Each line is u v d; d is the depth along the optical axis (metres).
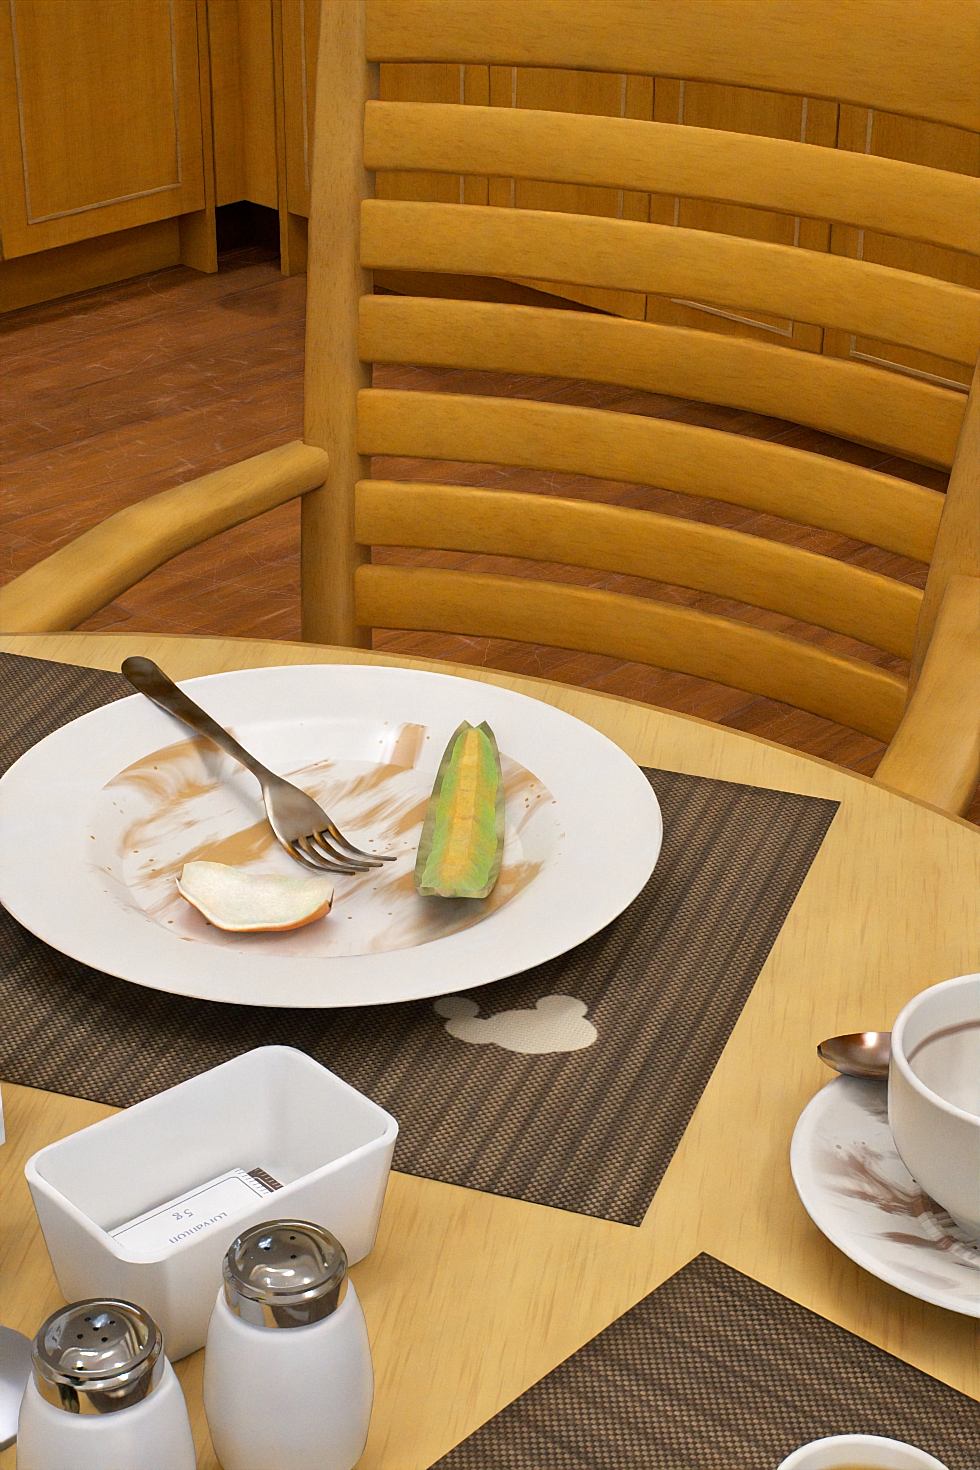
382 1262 0.824
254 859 1.028
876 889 1.031
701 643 1.569
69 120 3.724
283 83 3.865
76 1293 0.789
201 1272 0.764
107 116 3.771
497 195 3.624
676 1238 0.837
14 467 3.306
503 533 1.594
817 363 1.480
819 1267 0.825
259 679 1.131
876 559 3.078
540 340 1.554
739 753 1.130
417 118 1.538
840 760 2.633
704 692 2.765
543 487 3.265
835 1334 0.796
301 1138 0.844
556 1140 0.880
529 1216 0.846
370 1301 0.808
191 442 3.389
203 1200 0.822
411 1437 0.755
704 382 1.521
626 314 3.527
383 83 3.710
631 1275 0.821
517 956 0.939
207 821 1.054
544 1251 0.830
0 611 1.413
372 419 1.587
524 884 1.005
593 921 0.960
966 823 1.080
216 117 3.922
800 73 1.454
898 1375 0.780
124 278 3.986
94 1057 0.919
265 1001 0.910
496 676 1.192
